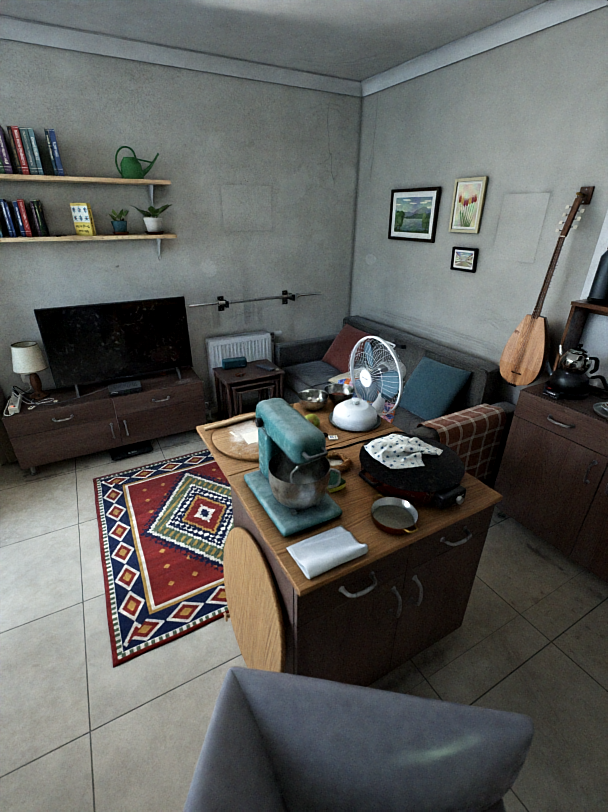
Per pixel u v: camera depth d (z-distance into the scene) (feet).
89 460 9.753
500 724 2.746
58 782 4.264
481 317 8.741
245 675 3.021
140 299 9.832
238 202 10.059
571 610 6.145
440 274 9.483
